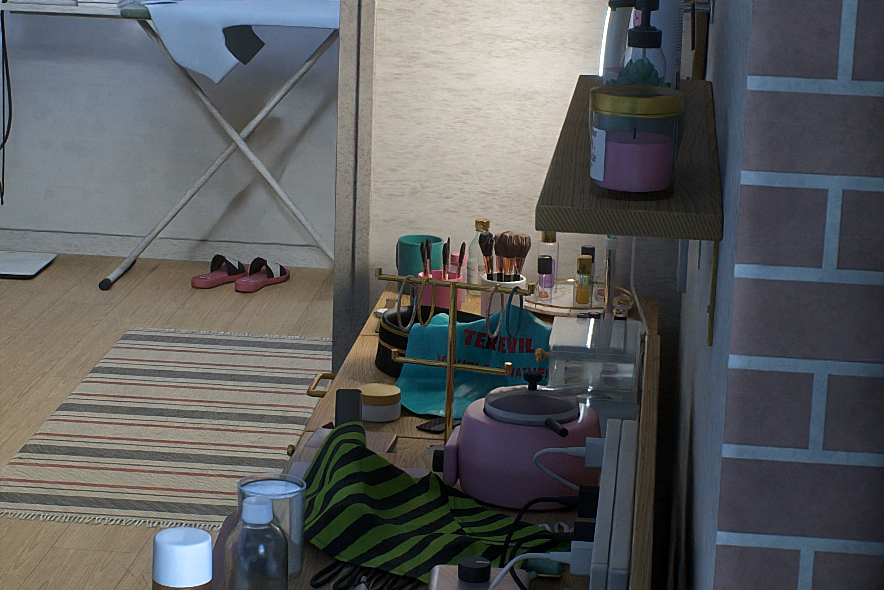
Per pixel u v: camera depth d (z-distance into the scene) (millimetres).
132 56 7332
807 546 1501
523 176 4005
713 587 1515
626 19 3485
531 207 4017
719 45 2235
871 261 1450
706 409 1934
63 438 5512
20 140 7441
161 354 6298
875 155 1433
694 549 2064
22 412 5731
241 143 7006
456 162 4012
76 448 5438
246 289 7055
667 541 3959
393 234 4056
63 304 6838
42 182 7468
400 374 3364
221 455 5422
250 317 6760
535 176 4002
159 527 4927
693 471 2285
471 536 2430
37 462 5323
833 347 1466
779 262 1457
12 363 6176
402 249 3916
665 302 4031
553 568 2309
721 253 1764
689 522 2331
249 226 7426
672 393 4070
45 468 5281
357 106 3999
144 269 7327
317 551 2381
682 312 3753
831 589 1506
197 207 7430
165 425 5645
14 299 6878
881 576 1500
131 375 6079
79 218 7484
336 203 4046
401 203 4041
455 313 2765
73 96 7386
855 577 1502
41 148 7440
